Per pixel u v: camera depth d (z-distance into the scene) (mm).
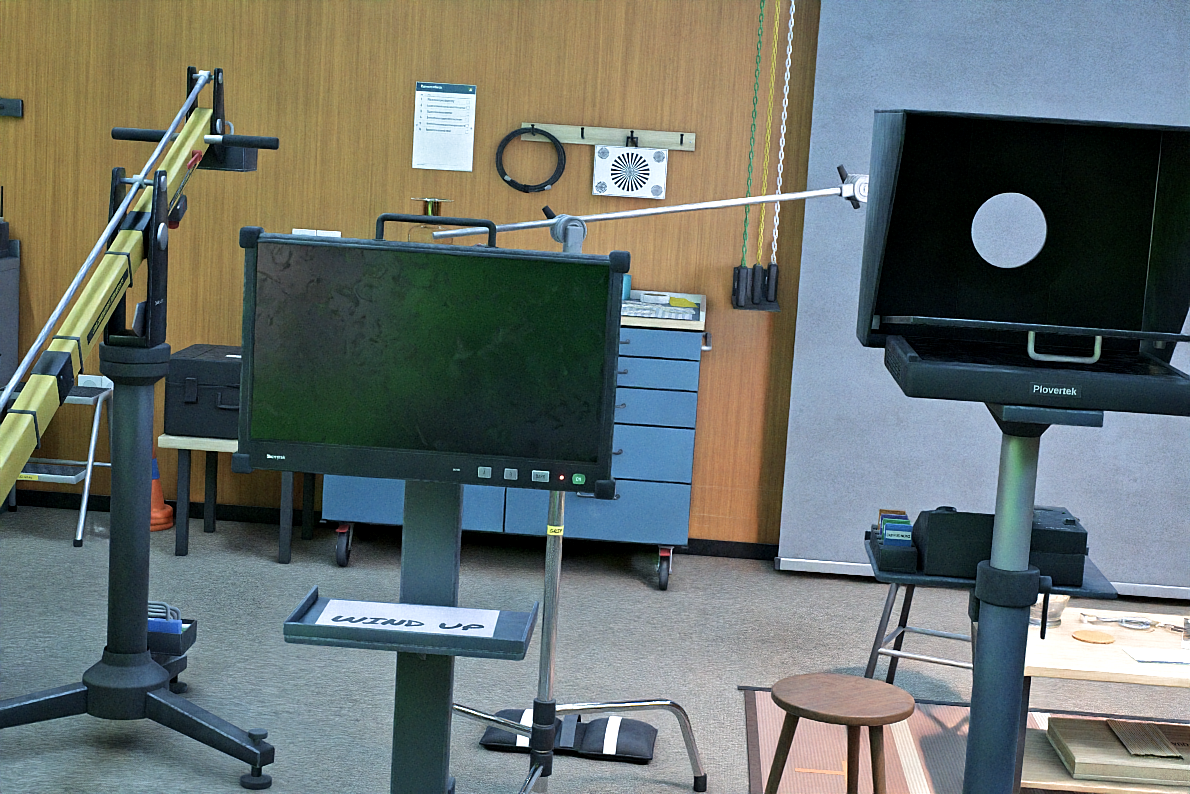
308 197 6834
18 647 5322
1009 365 2747
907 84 6381
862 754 4851
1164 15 6303
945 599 6515
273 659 5359
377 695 5097
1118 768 4349
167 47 6786
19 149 6868
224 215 6860
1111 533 6558
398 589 6198
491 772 4569
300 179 6827
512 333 2925
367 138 6792
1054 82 6354
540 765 4324
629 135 6724
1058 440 6523
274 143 4853
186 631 4763
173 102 6813
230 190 6846
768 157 6450
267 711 4911
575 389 2932
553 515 4275
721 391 6851
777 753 4101
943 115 2761
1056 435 6521
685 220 6771
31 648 5320
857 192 4468
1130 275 3205
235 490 7003
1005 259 6446
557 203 6788
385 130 6785
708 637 5861
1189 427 6492
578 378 2930
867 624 6128
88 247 6905
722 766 4712
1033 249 6436
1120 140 3175
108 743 4604
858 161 6426
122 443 4467
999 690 2974
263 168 6828
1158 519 6542
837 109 6406
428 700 3145
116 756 4519
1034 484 2947
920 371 2713
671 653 5663
